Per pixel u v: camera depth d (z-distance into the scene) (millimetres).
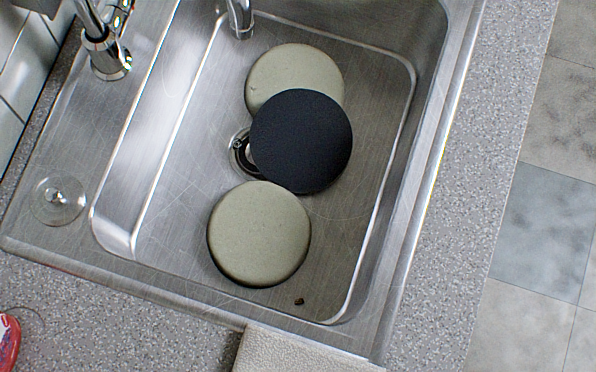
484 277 929
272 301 1090
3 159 944
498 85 998
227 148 1151
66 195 942
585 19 2039
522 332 1814
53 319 912
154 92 1038
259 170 1111
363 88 1179
